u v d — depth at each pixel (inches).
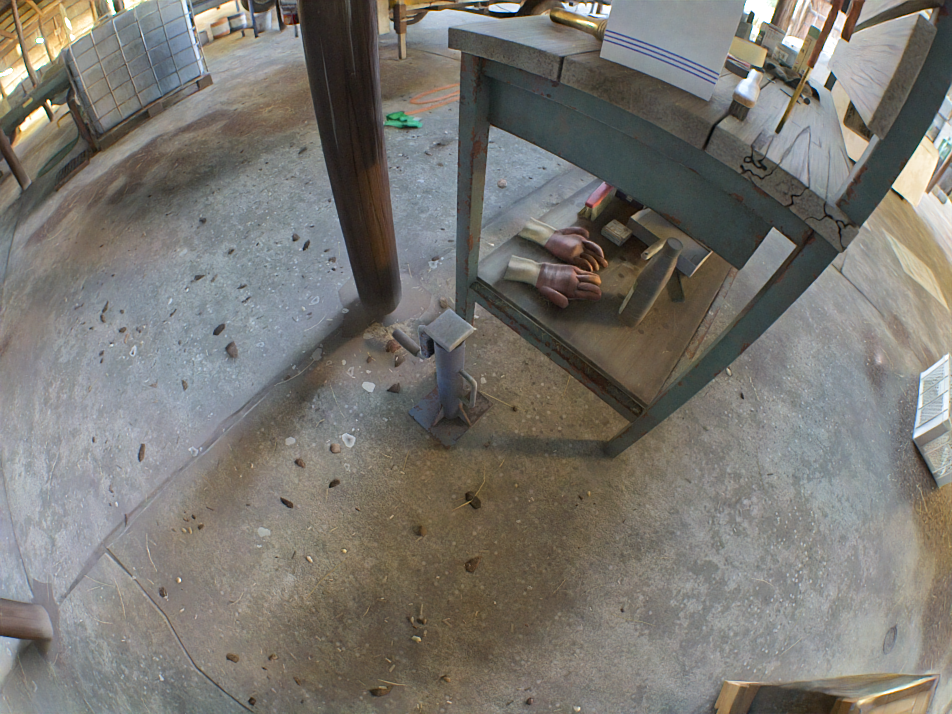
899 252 73.43
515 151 67.52
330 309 47.04
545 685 27.54
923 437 38.34
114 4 56.48
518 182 62.17
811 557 32.84
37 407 35.25
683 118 13.26
